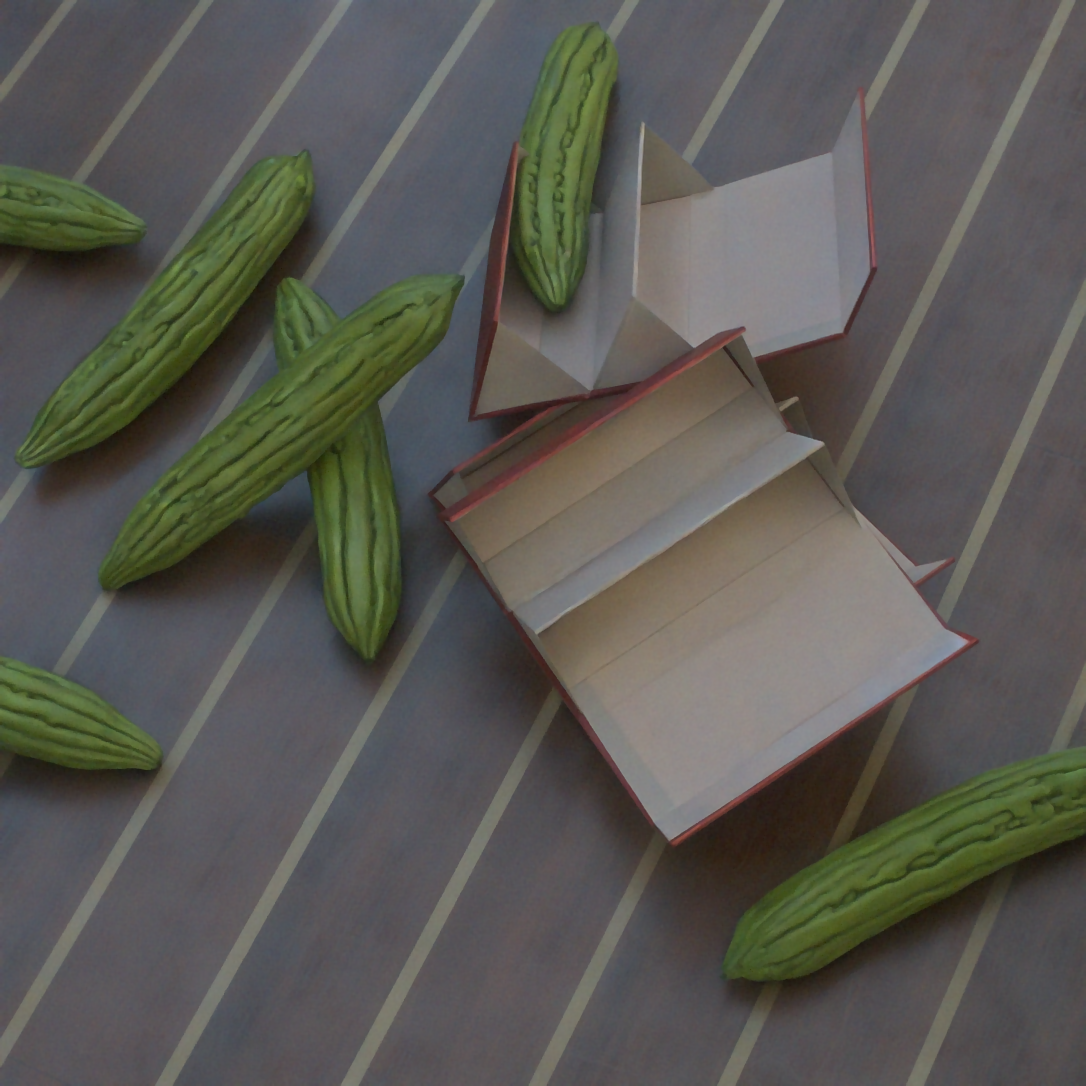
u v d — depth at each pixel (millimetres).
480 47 1222
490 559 1024
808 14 1220
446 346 1134
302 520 1092
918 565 1052
